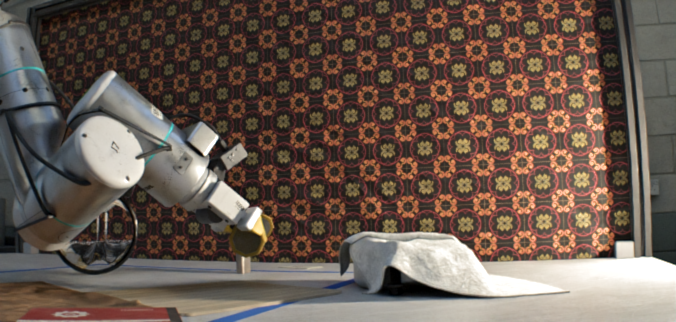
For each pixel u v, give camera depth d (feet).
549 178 4.135
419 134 4.483
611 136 4.005
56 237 2.388
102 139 2.209
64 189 2.194
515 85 4.270
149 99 5.343
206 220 2.735
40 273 3.485
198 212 2.778
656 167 10.138
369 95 4.640
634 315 1.684
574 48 4.140
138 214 5.278
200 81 5.169
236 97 5.031
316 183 4.724
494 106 4.311
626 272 2.920
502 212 4.229
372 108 4.623
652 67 10.287
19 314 1.862
